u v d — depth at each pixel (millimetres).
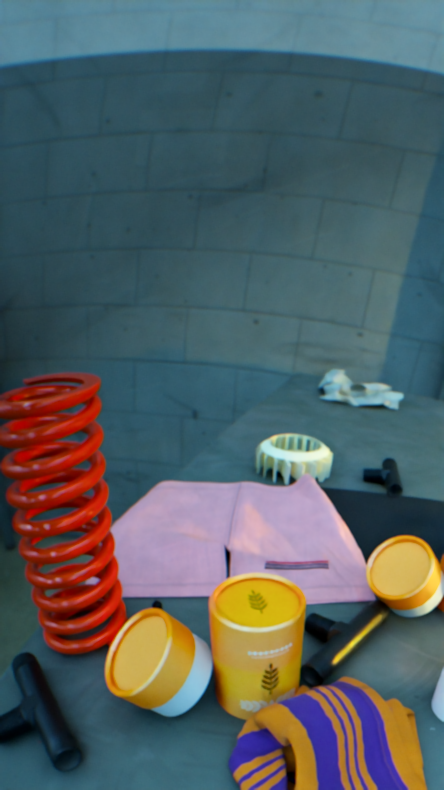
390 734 447
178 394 1476
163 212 1015
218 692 433
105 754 373
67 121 707
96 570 387
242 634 369
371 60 739
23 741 353
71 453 305
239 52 672
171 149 866
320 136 910
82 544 360
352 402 1163
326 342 1399
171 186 957
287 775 409
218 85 740
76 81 621
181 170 924
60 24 478
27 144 720
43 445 335
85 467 1626
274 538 646
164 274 1167
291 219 1097
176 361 1390
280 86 774
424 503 827
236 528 632
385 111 865
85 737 377
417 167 1001
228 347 1380
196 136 851
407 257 1211
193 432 1585
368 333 1385
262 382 1480
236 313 1300
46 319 1185
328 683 496
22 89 585
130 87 683
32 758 346
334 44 691
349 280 1256
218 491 705
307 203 1065
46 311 1164
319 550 644
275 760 393
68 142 760
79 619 407
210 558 568
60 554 350
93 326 1245
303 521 690
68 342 1266
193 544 570
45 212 909
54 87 614
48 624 399
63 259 1047
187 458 1655
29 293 1099
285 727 370
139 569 538
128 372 1390
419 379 1503
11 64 517
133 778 367
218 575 562
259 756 396
